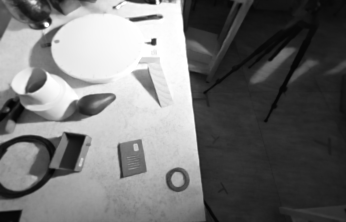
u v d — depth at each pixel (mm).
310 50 1762
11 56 546
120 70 494
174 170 439
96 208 394
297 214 966
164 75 530
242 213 1083
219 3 1960
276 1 1844
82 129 467
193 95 1417
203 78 1498
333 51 1785
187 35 1351
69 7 632
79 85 523
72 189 405
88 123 476
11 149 431
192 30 1380
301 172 1225
